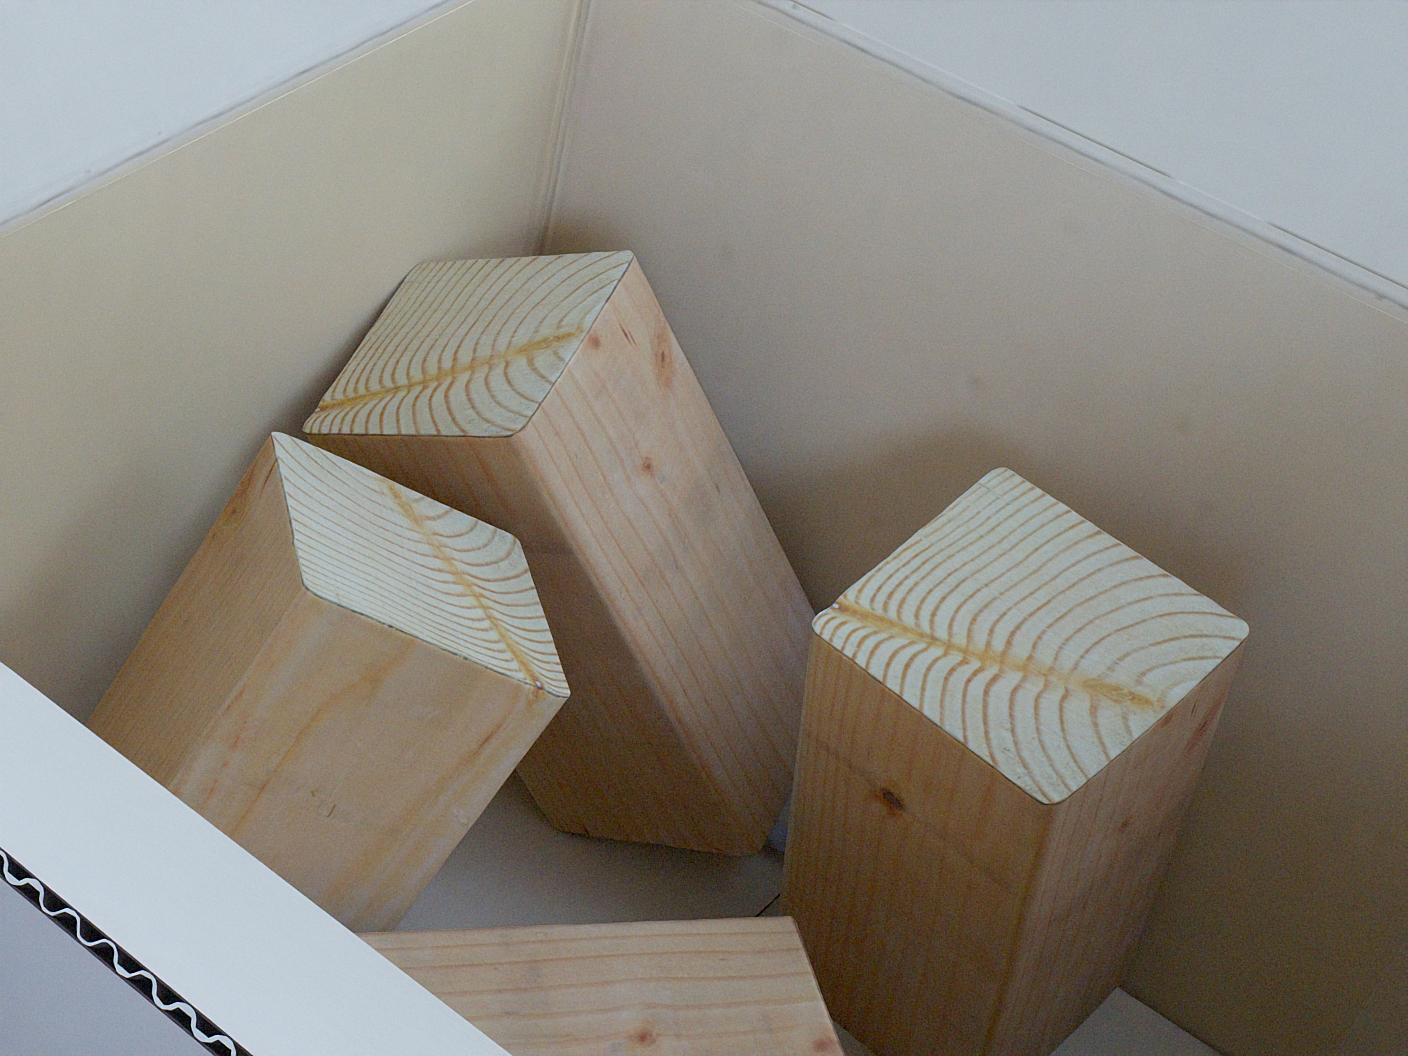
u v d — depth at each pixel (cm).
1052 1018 79.6
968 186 75.6
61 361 71.4
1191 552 75.9
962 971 74.8
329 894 71.0
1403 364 68.2
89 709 83.1
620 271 77.6
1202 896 81.8
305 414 83.6
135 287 72.2
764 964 69.7
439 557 71.3
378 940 69.5
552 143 86.6
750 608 83.4
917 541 71.8
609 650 79.4
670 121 82.8
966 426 79.9
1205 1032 84.5
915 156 76.5
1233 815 79.4
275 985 34.3
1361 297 68.2
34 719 45.9
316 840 69.9
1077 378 76.0
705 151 82.4
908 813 71.8
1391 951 77.5
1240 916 81.1
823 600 87.9
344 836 69.9
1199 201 70.5
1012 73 73.6
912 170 76.8
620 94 83.9
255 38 71.9
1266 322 70.6
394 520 71.8
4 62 66.5
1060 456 77.8
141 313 73.2
